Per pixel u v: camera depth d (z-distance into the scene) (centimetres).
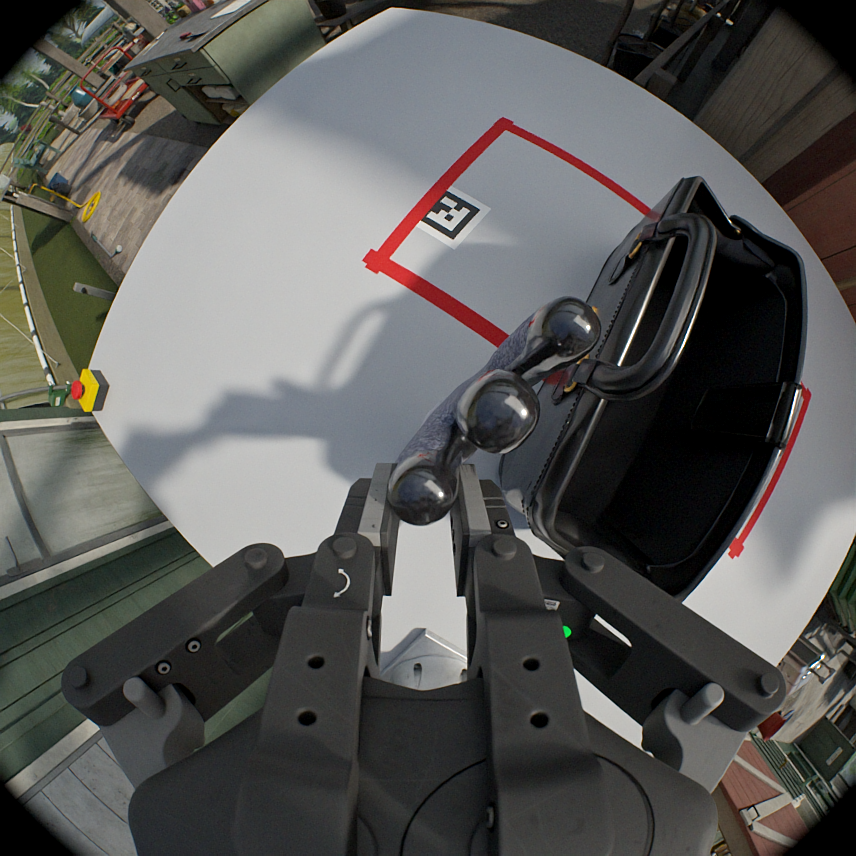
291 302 46.5
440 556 46.6
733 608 41.7
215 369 48.6
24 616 42.0
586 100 38.5
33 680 28.7
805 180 30.9
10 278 127.9
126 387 51.5
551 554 45.0
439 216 43.5
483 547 7.0
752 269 22.3
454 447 11.0
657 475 34.7
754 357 23.6
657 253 19.6
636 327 19.9
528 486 25.7
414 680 42.4
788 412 16.0
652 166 38.6
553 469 22.5
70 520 93.0
